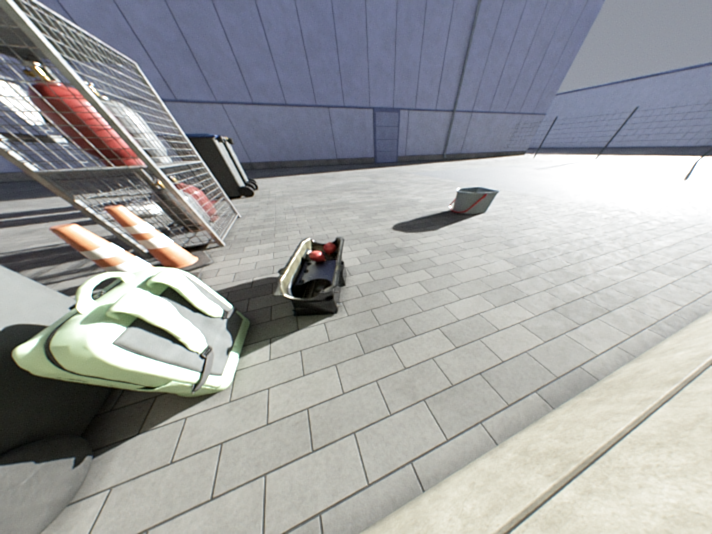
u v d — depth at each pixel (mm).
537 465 277
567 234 1373
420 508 313
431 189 2933
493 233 1420
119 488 378
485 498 259
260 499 362
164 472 395
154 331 368
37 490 330
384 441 429
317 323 725
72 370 287
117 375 325
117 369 315
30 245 1435
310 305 698
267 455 414
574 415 384
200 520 343
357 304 808
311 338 668
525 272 979
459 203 1797
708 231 1359
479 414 468
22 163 786
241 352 628
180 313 439
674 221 1541
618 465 207
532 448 333
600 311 742
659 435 222
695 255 1083
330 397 507
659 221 1549
